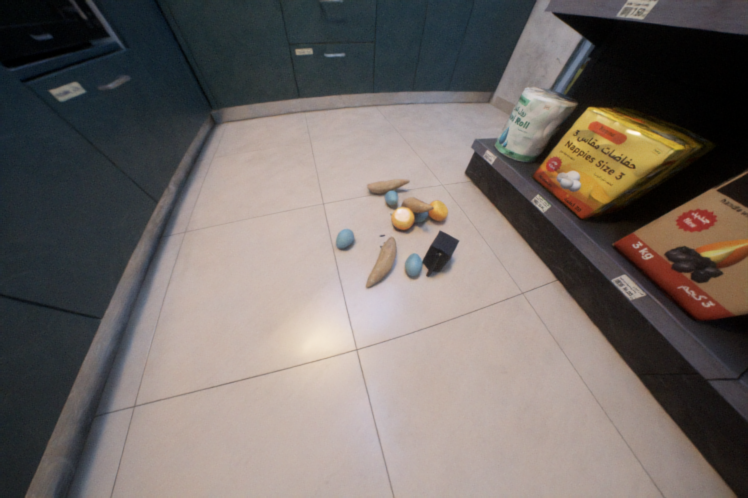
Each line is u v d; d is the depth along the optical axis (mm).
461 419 421
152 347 481
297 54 1096
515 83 1437
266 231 726
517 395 447
